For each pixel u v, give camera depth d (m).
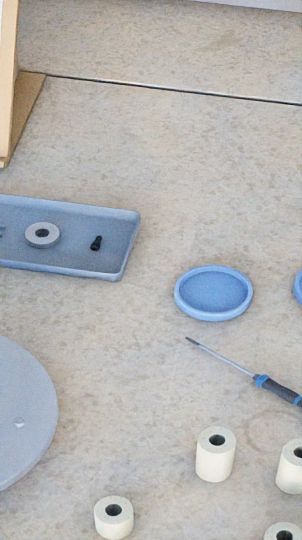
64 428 1.211
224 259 1.343
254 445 1.199
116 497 1.121
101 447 1.198
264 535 1.101
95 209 1.373
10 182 1.413
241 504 1.160
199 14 1.595
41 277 1.327
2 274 1.330
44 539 1.137
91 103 1.493
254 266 1.337
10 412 1.177
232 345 1.273
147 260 1.342
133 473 1.180
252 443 1.201
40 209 1.384
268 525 1.146
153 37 1.568
